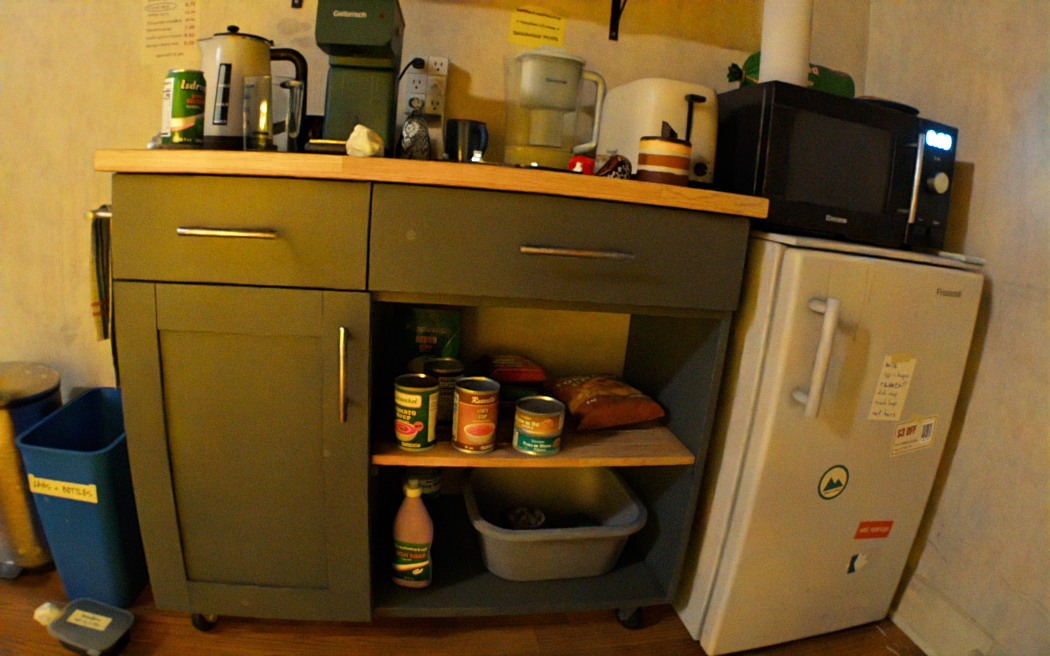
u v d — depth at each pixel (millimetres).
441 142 1301
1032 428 938
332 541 929
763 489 971
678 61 1348
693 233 915
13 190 1132
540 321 1372
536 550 1093
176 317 805
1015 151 987
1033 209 951
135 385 814
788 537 1013
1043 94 907
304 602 947
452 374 1055
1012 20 956
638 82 1014
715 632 1041
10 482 986
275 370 857
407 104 1232
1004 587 947
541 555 1101
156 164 736
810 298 901
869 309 932
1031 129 944
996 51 1009
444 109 1172
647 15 1310
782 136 950
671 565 1099
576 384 1241
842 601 1096
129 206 756
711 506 1100
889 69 1342
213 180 772
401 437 965
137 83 1142
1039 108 920
